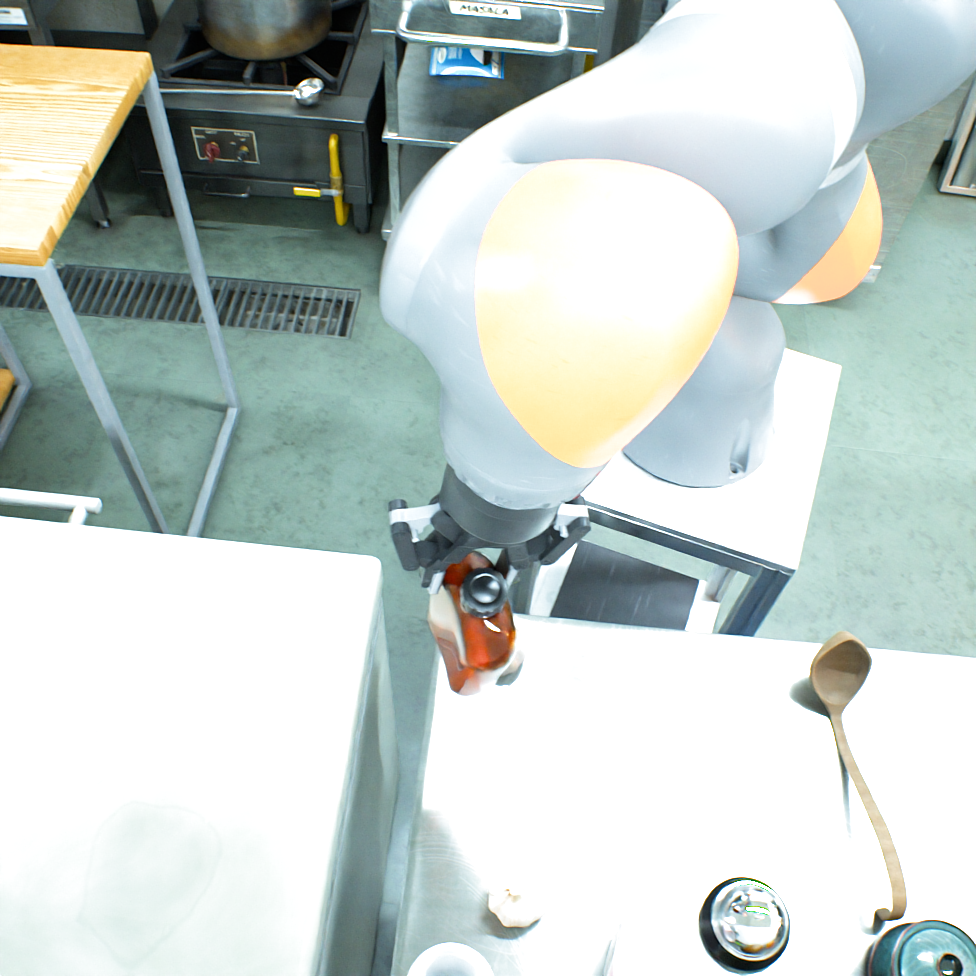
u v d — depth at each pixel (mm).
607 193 404
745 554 1247
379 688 1334
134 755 1050
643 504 1277
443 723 1092
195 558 1191
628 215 395
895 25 604
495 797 1049
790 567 1236
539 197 414
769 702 1126
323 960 1019
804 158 509
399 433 2381
